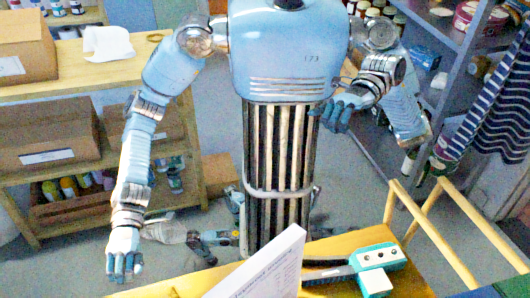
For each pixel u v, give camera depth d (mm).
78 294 1878
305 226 1592
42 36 1463
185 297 956
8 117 1779
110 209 2070
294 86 1100
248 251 1694
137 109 1137
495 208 2210
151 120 1153
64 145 1714
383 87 802
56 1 2836
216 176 2265
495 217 2249
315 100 1155
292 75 1074
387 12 2281
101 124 1993
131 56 1675
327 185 2417
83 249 2047
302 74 1074
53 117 1789
